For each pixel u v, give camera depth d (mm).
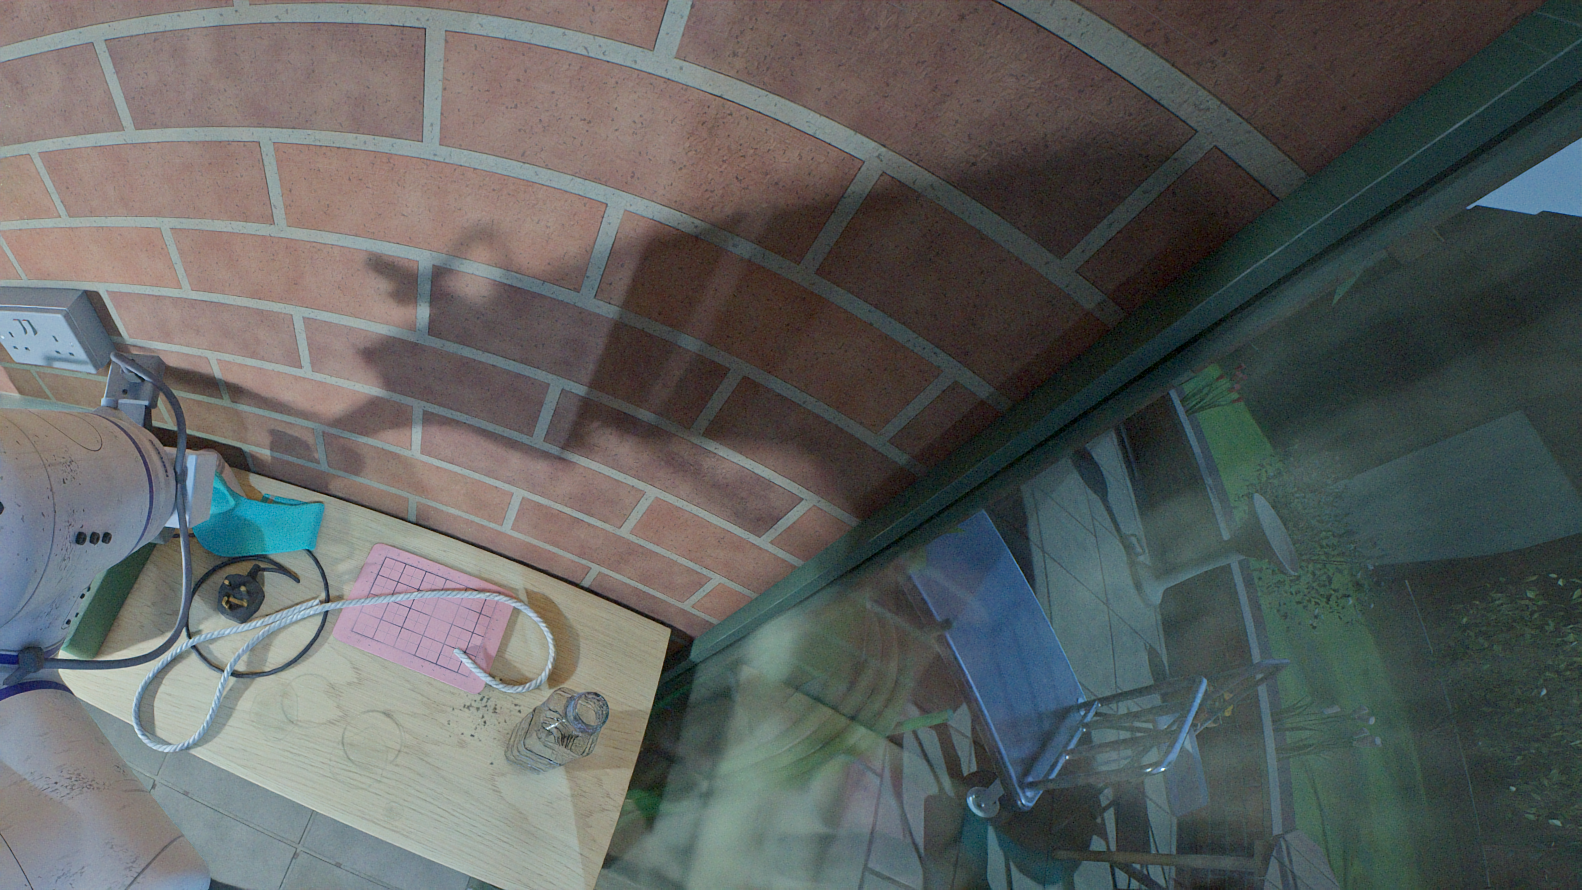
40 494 183
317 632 600
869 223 153
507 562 617
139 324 453
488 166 222
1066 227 97
